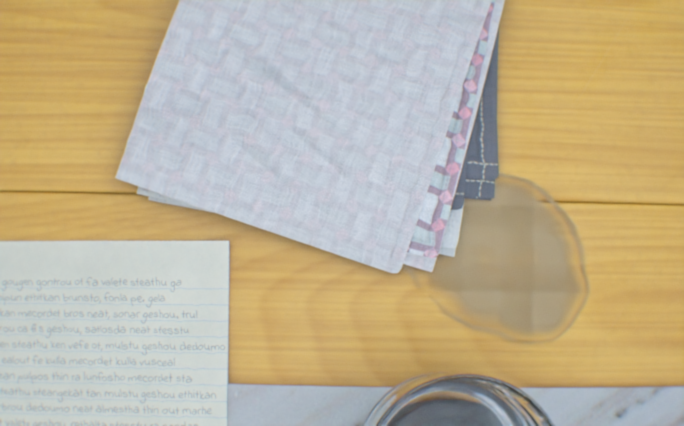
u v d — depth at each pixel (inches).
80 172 19.51
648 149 19.76
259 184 19.05
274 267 19.29
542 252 19.39
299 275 19.28
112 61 19.86
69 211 19.39
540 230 19.45
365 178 19.06
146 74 19.83
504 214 19.49
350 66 19.39
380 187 19.05
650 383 19.06
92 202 19.43
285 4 19.56
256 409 18.77
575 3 20.20
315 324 19.14
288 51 19.41
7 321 19.03
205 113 19.20
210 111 19.21
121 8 20.03
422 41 19.48
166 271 19.22
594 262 19.40
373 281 19.28
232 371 18.98
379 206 19.05
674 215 19.56
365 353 19.07
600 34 20.10
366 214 19.05
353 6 19.57
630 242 19.47
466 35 19.52
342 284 19.26
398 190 19.05
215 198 19.01
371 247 19.05
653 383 19.06
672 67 20.03
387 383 18.99
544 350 19.13
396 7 19.58
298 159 19.09
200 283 19.20
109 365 18.86
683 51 20.09
